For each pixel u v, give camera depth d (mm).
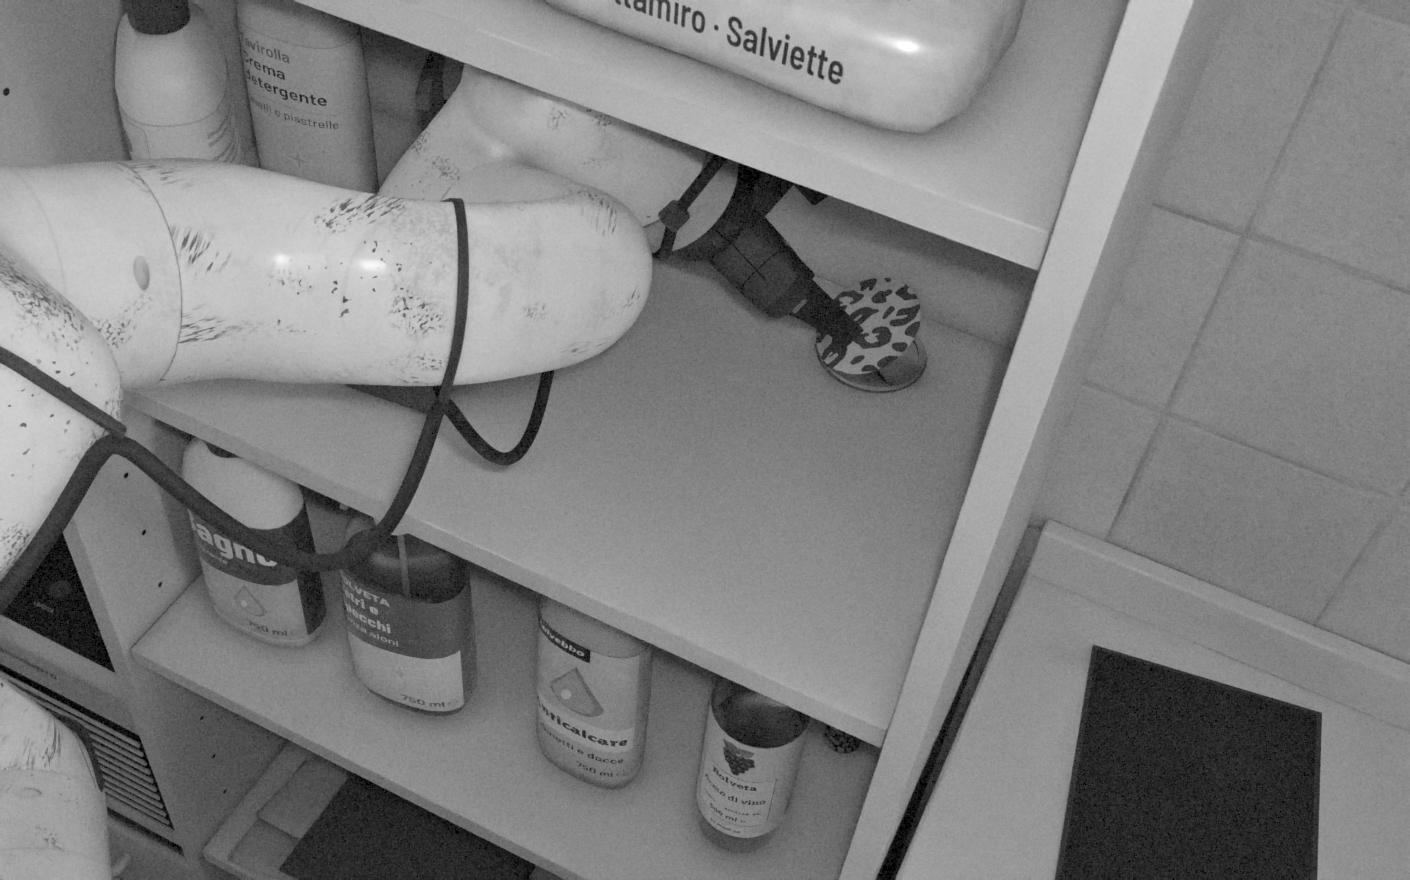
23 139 833
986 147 547
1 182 494
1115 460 1010
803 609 805
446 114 667
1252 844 957
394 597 1005
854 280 980
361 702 1118
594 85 563
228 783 1374
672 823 1073
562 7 575
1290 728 1020
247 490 1013
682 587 808
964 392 928
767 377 922
